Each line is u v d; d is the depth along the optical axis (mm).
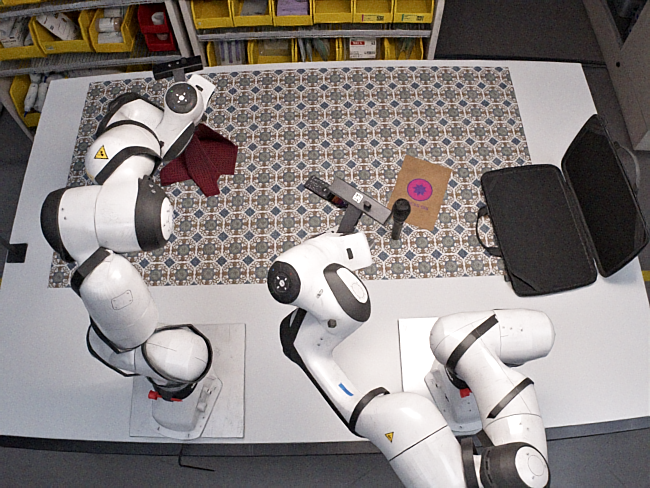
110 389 1394
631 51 2555
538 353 1048
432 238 1564
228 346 1427
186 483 2006
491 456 796
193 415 1295
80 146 1712
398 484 2001
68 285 1515
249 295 1500
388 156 1678
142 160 909
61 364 1421
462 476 784
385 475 2016
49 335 1454
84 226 821
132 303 876
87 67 2071
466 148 1689
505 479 763
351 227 1029
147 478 2012
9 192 2548
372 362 1422
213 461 2042
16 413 1363
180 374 1037
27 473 2006
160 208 844
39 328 1463
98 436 1343
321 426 1356
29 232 1587
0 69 2173
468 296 1492
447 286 1505
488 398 965
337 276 909
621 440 2040
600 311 1467
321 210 1604
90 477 2008
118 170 868
